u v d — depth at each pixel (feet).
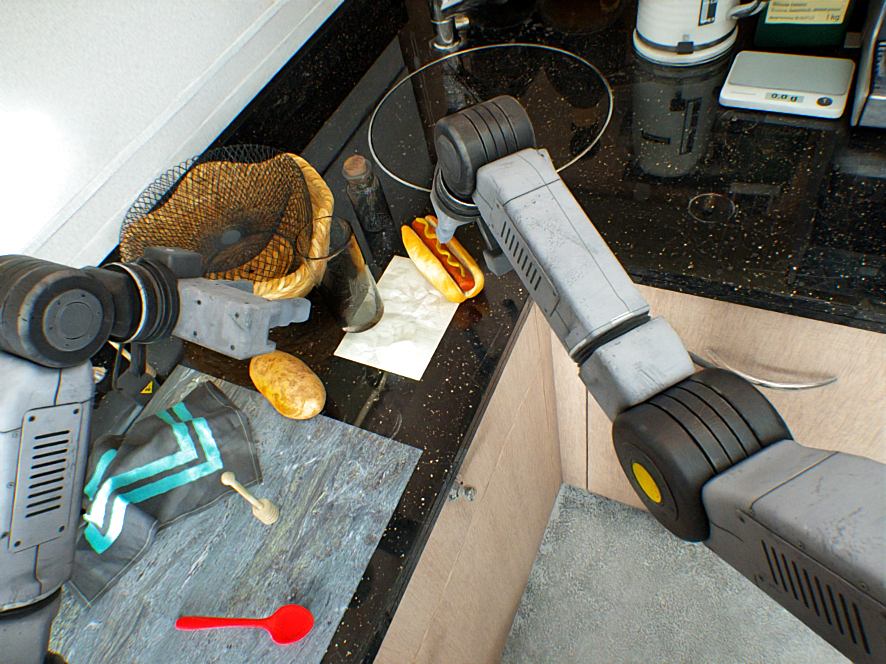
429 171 3.237
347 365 2.586
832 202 2.604
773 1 3.102
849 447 3.051
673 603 4.465
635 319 1.508
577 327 1.537
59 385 1.399
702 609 4.407
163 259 1.658
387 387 2.483
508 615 4.216
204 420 2.432
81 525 2.343
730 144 2.925
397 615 2.237
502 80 3.599
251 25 3.362
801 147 2.826
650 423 1.341
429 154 3.321
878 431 2.865
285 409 2.354
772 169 2.780
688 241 2.629
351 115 3.682
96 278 1.407
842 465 1.081
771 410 1.305
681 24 3.182
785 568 1.069
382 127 3.551
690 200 2.764
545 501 4.478
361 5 4.141
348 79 3.929
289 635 1.959
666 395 1.417
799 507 1.029
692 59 3.299
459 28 3.871
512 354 2.793
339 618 1.981
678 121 3.092
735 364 2.917
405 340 2.603
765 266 2.478
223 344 1.594
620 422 1.422
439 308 2.670
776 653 4.170
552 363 3.598
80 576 2.217
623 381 1.432
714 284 2.499
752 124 2.977
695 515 1.276
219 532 2.238
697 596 4.462
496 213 1.708
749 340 2.746
